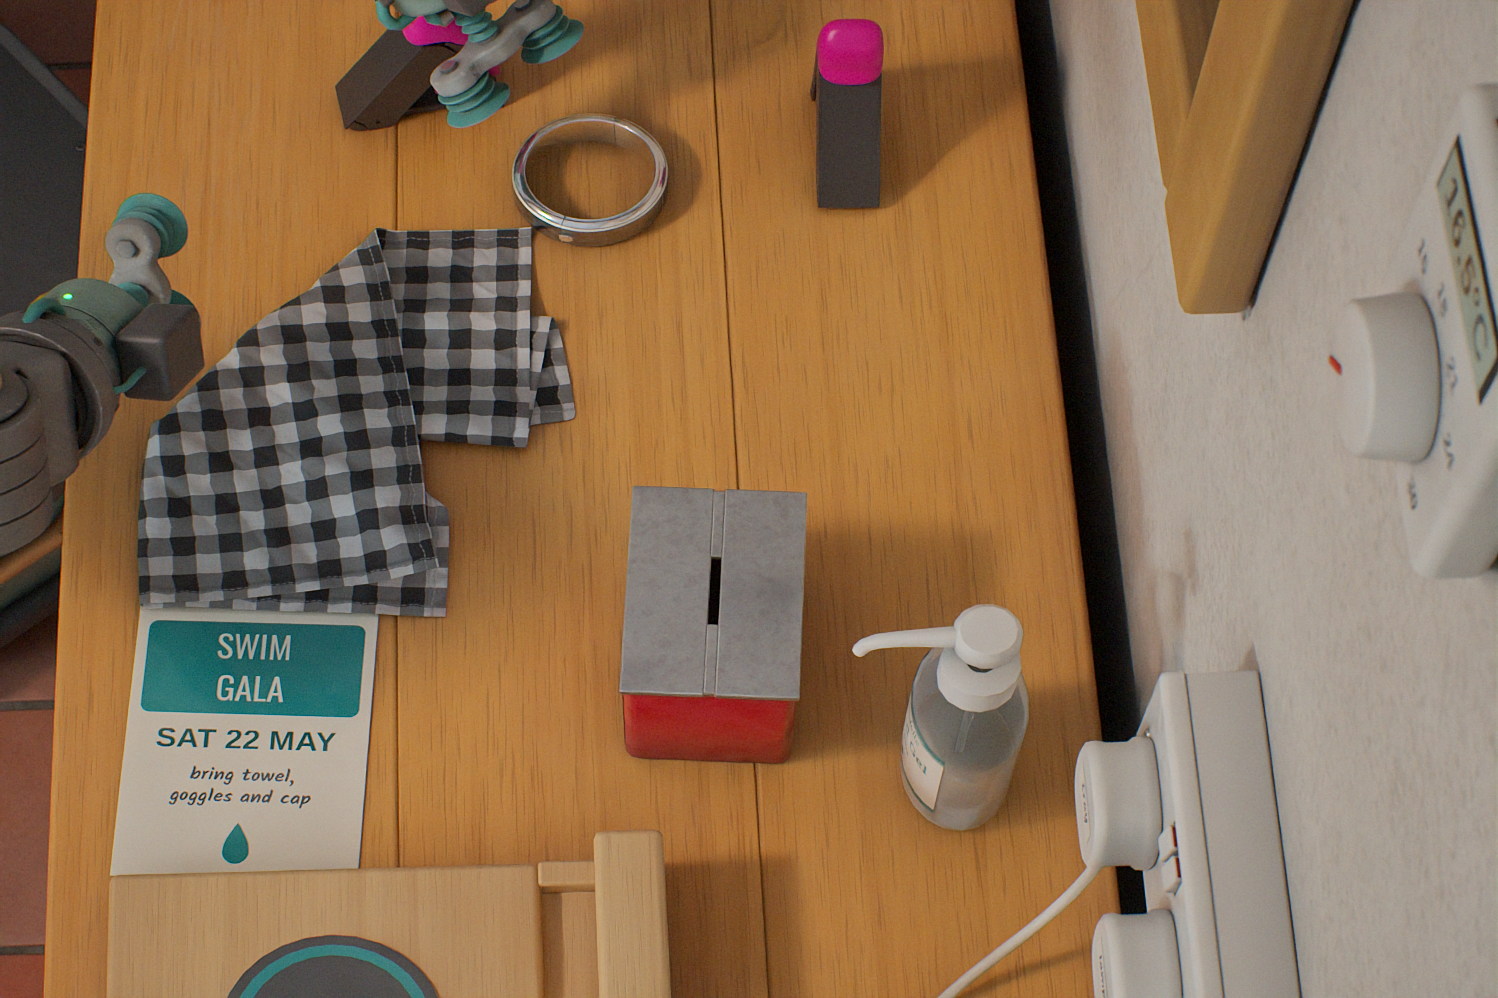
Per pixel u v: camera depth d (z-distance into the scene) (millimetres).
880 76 1440
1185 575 1254
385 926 1290
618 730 1355
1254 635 1119
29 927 2134
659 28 1530
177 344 1246
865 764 1349
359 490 1393
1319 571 1008
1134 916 1100
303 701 1358
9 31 2183
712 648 1278
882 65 1435
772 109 1508
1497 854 804
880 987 1301
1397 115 879
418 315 1442
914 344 1447
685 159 1494
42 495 1173
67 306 1243
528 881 1301
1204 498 1206
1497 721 801
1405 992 907
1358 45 920
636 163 1492
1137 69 1314
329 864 1322
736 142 1499
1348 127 939
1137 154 1325
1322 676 1009
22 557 2076
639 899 1254
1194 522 1230
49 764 2191
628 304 1455
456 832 1332
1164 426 1290
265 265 1463
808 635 1377
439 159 1492
